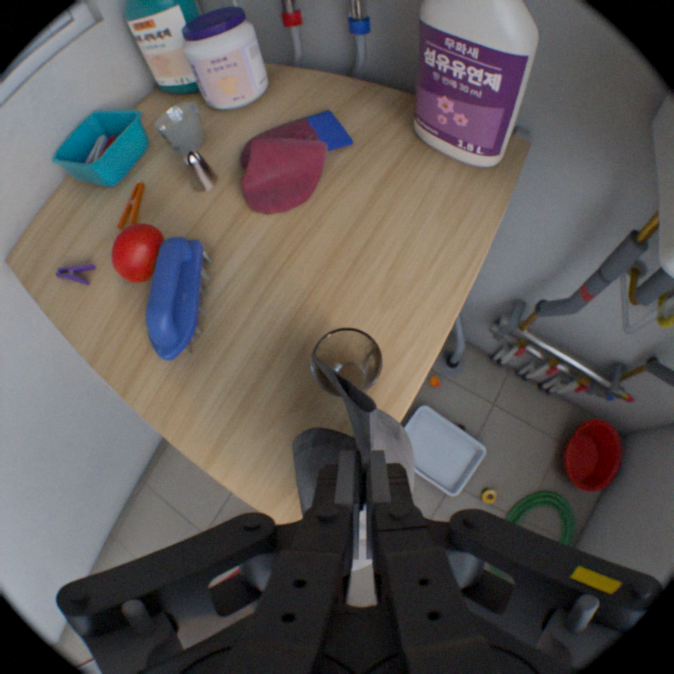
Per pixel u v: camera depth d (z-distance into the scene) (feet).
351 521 0.298
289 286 1.176
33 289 1.331
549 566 0.183
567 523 3.180
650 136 0.972
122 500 3.702
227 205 1.320
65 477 2.626
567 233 1.857
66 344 2.193
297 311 1.144
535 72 1.132
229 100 1.464
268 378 1.084
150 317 0.964
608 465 3.164
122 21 1.240
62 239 1.404
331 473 0.388
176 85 1.589
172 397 1.092
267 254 1.225
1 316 1.572
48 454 2.342
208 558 0.223
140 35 1.243
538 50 1.021
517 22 0.654
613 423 3.381
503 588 0.235
